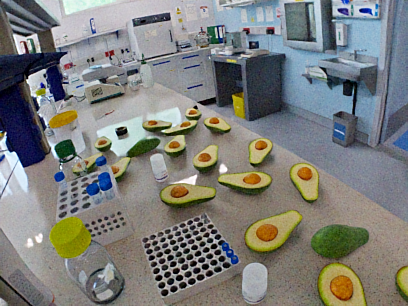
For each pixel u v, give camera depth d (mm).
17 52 685
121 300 313
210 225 405
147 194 545
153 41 3101
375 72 1771
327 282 261
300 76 2761
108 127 986
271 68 2887
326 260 322
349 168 1888
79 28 3090
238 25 3480
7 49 634
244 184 478
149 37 3054
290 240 373
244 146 676
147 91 1447
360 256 308
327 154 2136
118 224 441
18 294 111
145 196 539
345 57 2053
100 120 1094
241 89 3722
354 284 245
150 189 561
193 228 412
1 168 808
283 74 3026
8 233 459
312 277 303
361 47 1841
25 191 623
